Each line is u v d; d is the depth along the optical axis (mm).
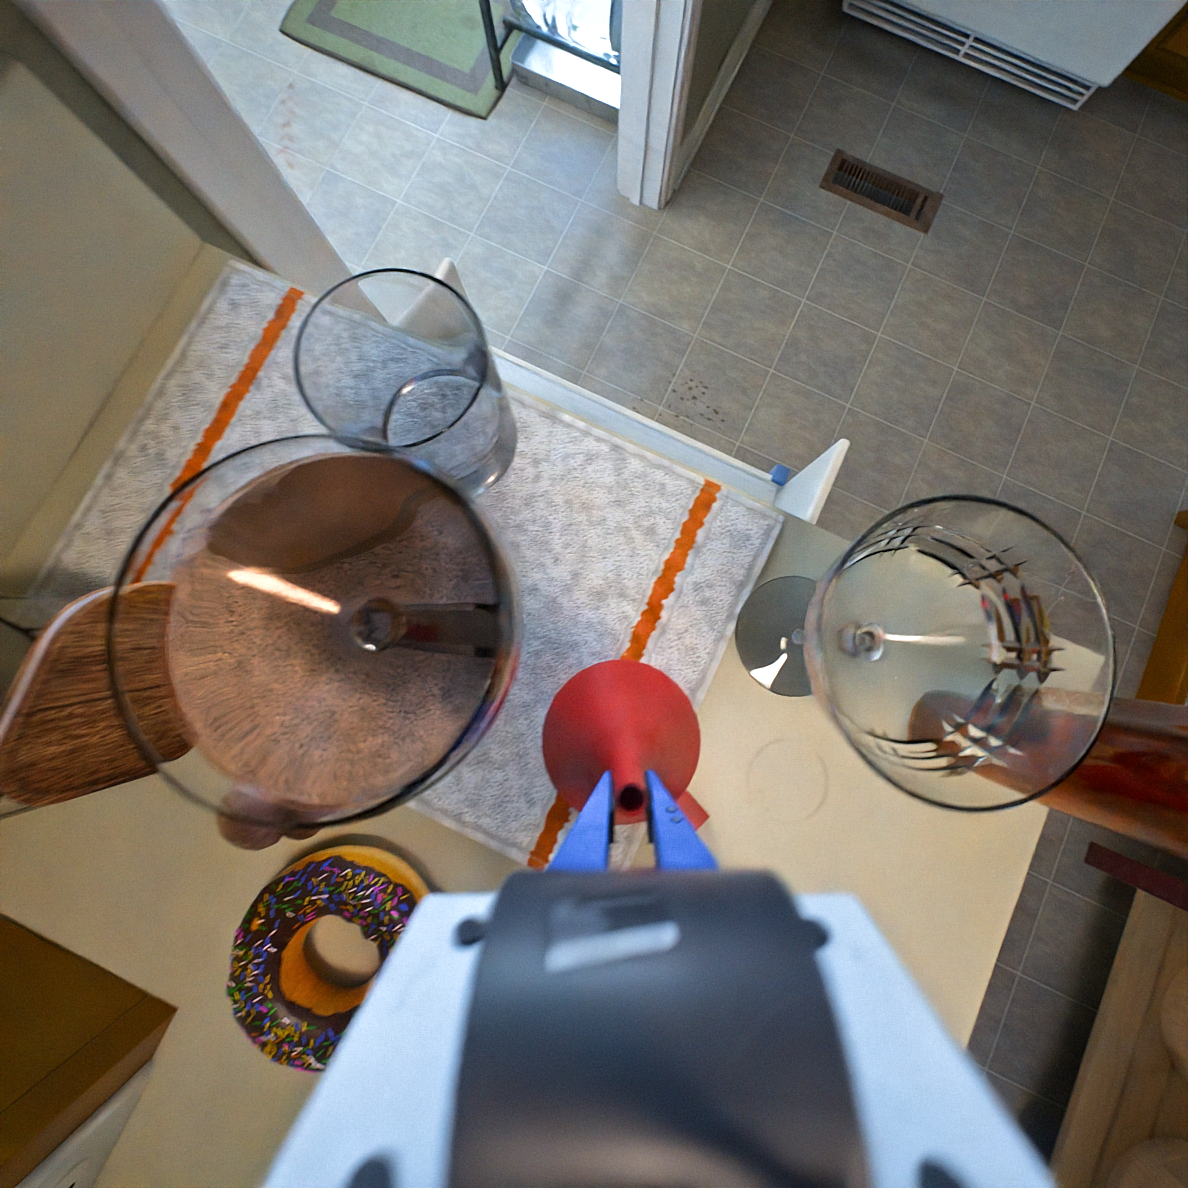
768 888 75
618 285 1297
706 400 1266
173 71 265
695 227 1320
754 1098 54
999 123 1373
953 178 1351
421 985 82
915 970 269
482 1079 55
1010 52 1328
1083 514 1252
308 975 250
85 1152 225
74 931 263
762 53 1384
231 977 235
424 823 273
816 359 1284
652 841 178
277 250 359
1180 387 1295
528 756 274
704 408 1264
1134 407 1287
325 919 266
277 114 1333
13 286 238
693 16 921
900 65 1388
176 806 271
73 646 186
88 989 249
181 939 264
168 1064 257
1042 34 1205
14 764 179
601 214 1319
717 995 60
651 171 1224
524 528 289
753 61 1380
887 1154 58
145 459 289
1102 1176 966
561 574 286
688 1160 51
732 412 1264
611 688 258
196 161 289
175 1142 253
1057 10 1160
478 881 270
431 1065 69
